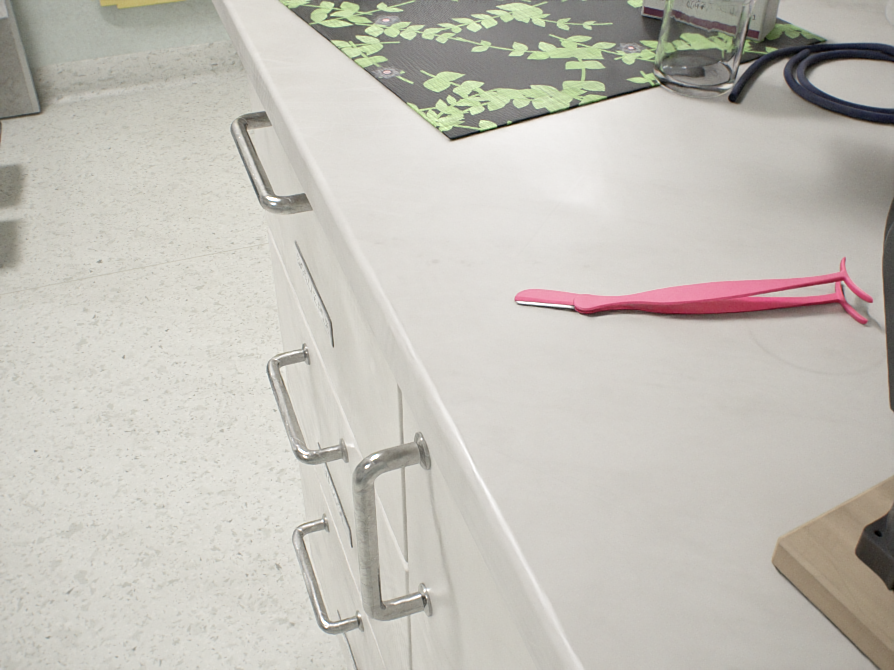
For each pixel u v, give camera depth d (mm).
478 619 474
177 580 1393
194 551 1435
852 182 497
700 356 388
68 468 1565
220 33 2684
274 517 1486
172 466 1569
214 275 1989
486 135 536
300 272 804
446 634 555
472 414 361
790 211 474
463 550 473
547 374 379
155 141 2448
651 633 287
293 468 1567
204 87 2700
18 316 1880
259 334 1838
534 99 568
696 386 373
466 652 516
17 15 2473
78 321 1868
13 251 2058
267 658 1294
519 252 445
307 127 543
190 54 2687
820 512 324
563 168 507
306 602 1365
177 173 2320
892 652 269
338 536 952
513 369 381
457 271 433
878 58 620
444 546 511
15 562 1416
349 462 770
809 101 572
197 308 1901
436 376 378
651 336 398
